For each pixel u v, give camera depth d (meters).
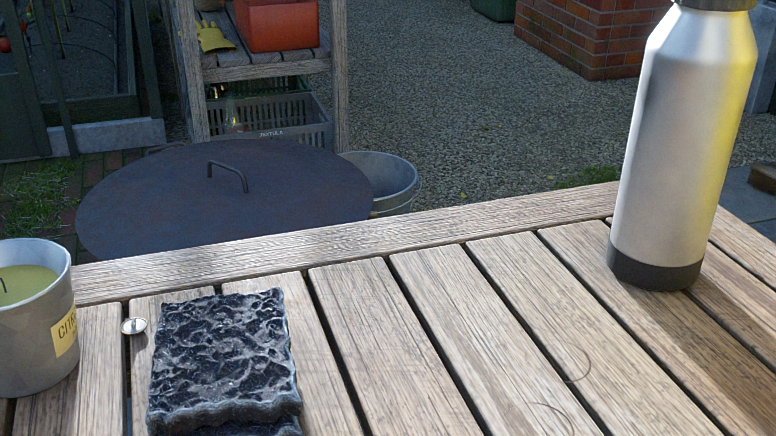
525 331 0.628
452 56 3.609
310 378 0.561
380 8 4.419
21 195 2.349
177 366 0.515
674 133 0.583
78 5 3.912
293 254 0.711
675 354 0.587
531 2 3.681
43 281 0.548
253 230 1.341
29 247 0.567
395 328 0.614
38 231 2.163
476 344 0.596
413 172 1.927
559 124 2.889
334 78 2.051
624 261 0.661
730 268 0.694
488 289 0.663
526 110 3.001
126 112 2.716
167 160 1.604
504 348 0.592
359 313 0.631
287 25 2.011
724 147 0.590
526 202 0.804
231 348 0.535
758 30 2.876
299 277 0.677
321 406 0.535
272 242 0.729
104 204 1.447
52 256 0.562
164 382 0.501
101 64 3.075
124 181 1.527
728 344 0.598
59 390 0.548
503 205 0.797
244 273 0.682
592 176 2.457
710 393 0.549
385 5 4.481
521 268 0.692
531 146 2.707
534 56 3.613
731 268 0.694
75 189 2.392
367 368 0.571
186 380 0.502
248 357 0.523
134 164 1.620
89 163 2.558
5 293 0.535
